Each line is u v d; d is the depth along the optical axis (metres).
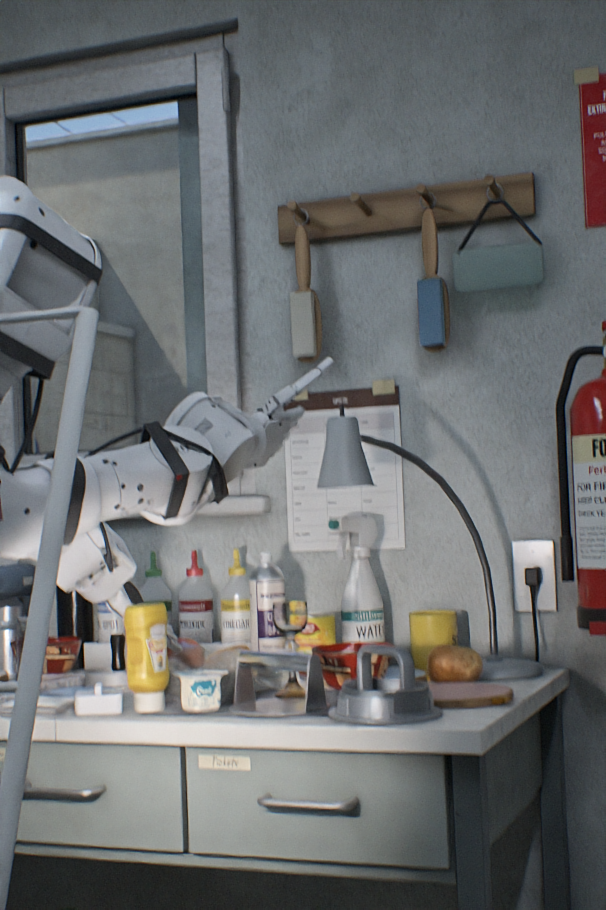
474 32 2.211
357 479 1.922
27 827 1.825
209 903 2.358
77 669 2.356
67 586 1.813
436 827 1.610
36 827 1.820
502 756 1.844
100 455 1.497
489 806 1.760
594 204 2.128
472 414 2.198
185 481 1.519
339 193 2.294
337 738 1.637
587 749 2.117
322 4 2.313
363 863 1.644
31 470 1.448
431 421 2.224
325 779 1.665
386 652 1.688
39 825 1.818
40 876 2.488
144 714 1.784
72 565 1.798
